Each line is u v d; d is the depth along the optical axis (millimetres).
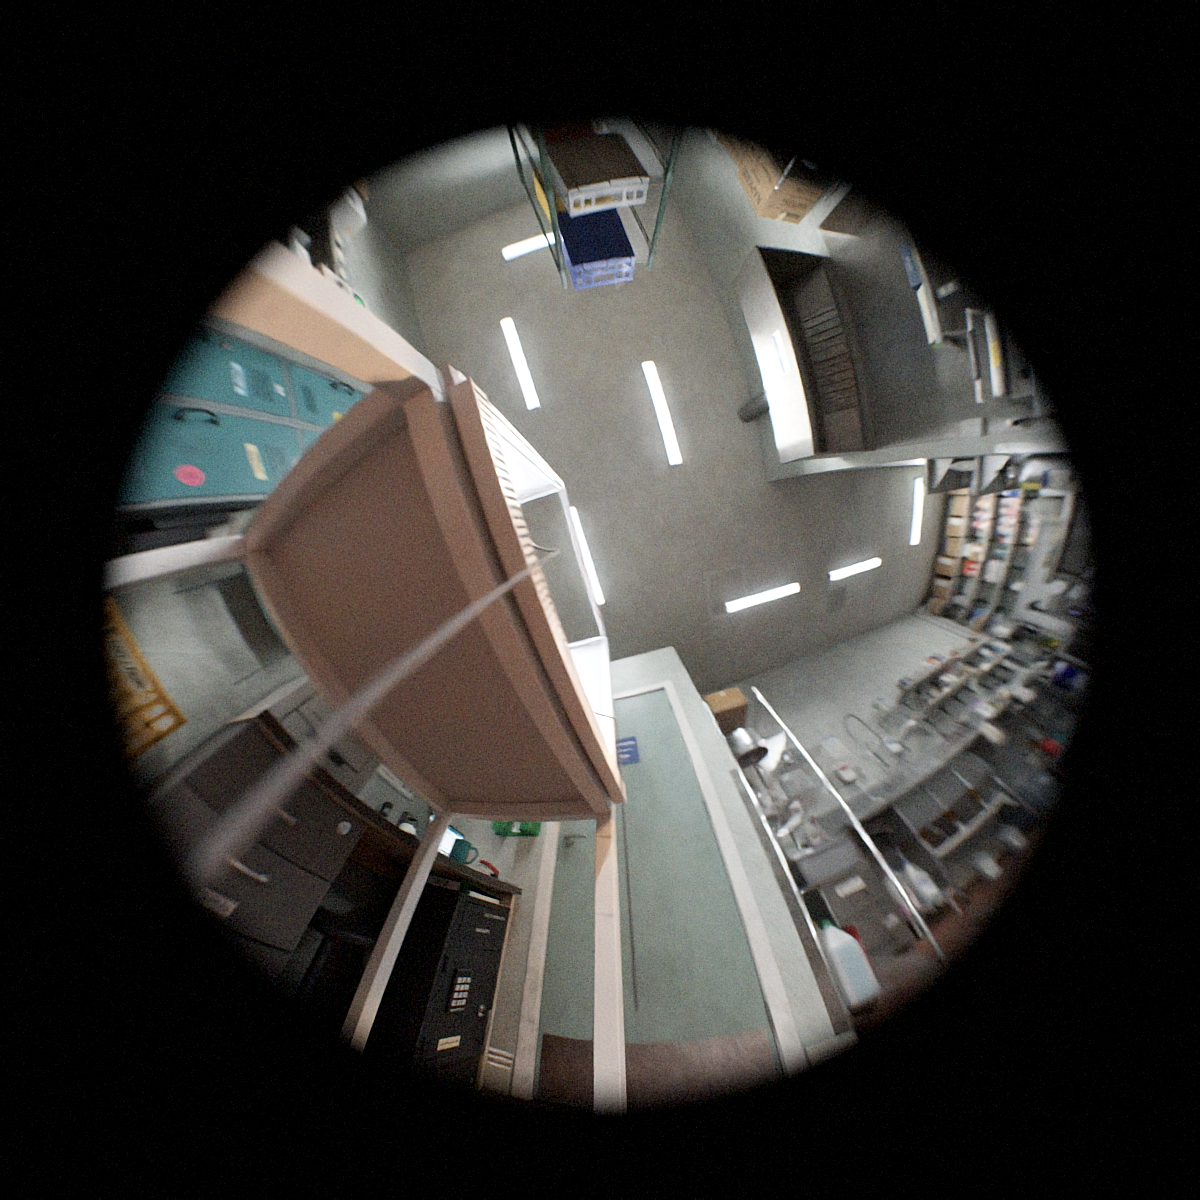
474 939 414
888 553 2585
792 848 1243
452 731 417
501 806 533
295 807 241
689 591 2908
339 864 260
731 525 2563
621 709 1731
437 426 181
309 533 249
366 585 290
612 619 3062
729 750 1197
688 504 2482
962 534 1869
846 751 1833
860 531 2485
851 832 1052
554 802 526
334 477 215
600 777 472
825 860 548
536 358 1810
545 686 326
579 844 906
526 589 274
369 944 219
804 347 936
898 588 2829
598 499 2473
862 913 521
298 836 217
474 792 528
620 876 733
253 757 203
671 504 2487
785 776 1954
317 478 193
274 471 340
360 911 394
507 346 1727
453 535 228
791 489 2341
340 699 365
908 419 676
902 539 2469
